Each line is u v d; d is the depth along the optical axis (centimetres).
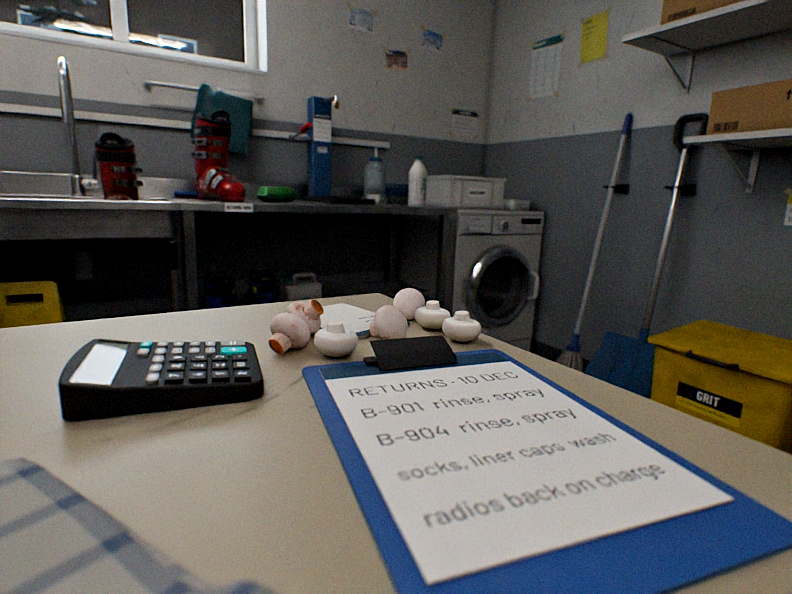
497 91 286.0
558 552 23.2
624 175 218.1
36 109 182.2
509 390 42.2
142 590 19.5
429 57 266.2
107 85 193.4
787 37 162.1
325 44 235.1
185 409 37.2
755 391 141.9
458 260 234.1
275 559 22.4
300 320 50.1
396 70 257.2
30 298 194.3
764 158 170.4
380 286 251.0
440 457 31.0
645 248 212.0
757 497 28.7
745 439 35.8
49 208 142.6
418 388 41.9
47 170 188.8
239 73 217.7
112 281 208.2
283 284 230.1
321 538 23.9
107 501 26.1
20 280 191.4
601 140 227.1
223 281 193.4
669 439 35.3
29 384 40.6
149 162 206.4
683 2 162.8
